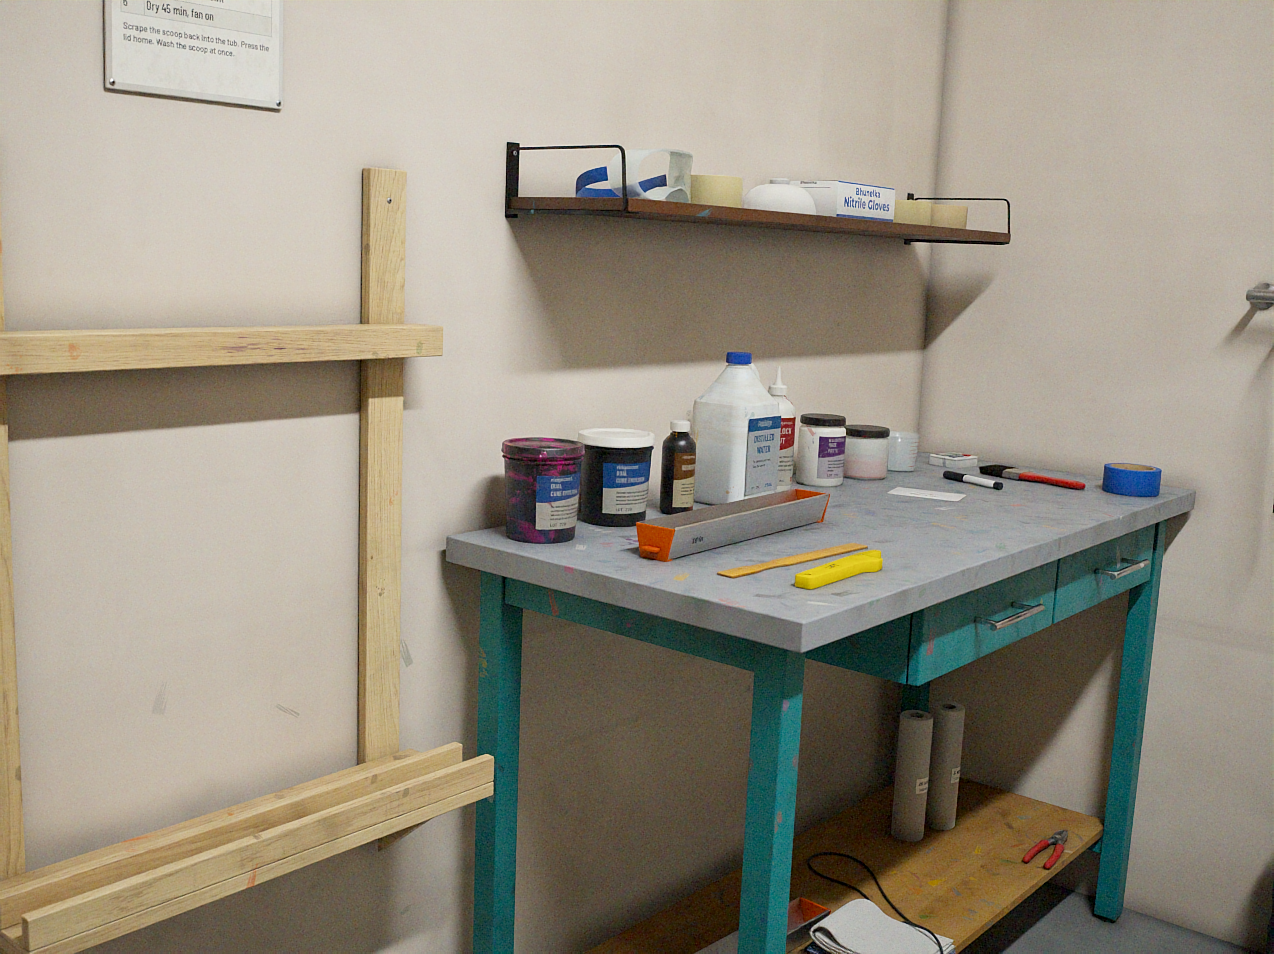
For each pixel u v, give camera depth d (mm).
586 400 2121
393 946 1958
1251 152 2479
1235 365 2537
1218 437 2570
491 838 1947
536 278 1998
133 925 1397
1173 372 2613
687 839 2507
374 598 1815
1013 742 2910
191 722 1641
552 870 2215
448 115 1824
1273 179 2459
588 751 2245
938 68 2838
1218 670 2613
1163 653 2680
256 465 1664
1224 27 2487
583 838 2266
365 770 1813
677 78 2184
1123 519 2290
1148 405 2651
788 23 2400
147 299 1520
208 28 1524
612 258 2122
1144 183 2612
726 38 2269
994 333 2846
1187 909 2696
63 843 1530
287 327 1612
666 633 1701
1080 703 2803
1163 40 2561
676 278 2253
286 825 1549
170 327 1547
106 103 1450
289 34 1615
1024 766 2899
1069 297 2733
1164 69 2565
